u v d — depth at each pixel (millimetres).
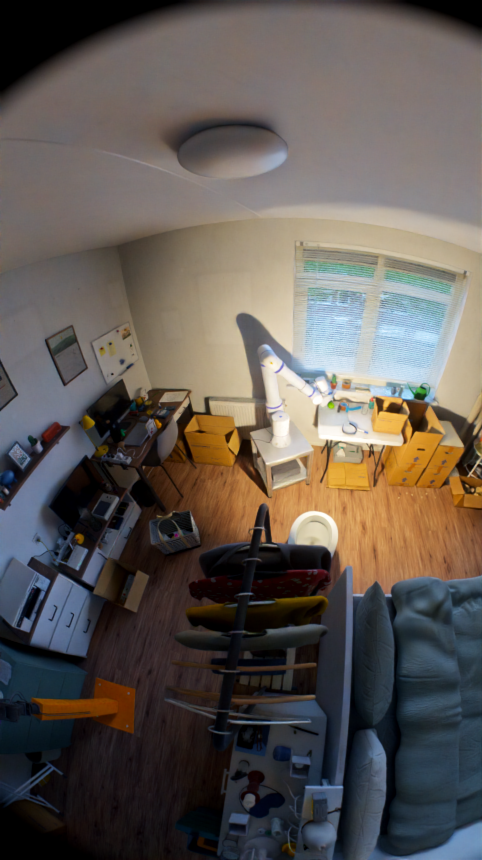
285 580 689
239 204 978
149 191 527
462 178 331
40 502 1291
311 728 685
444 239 1324
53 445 1286
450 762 444
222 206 982
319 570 715
